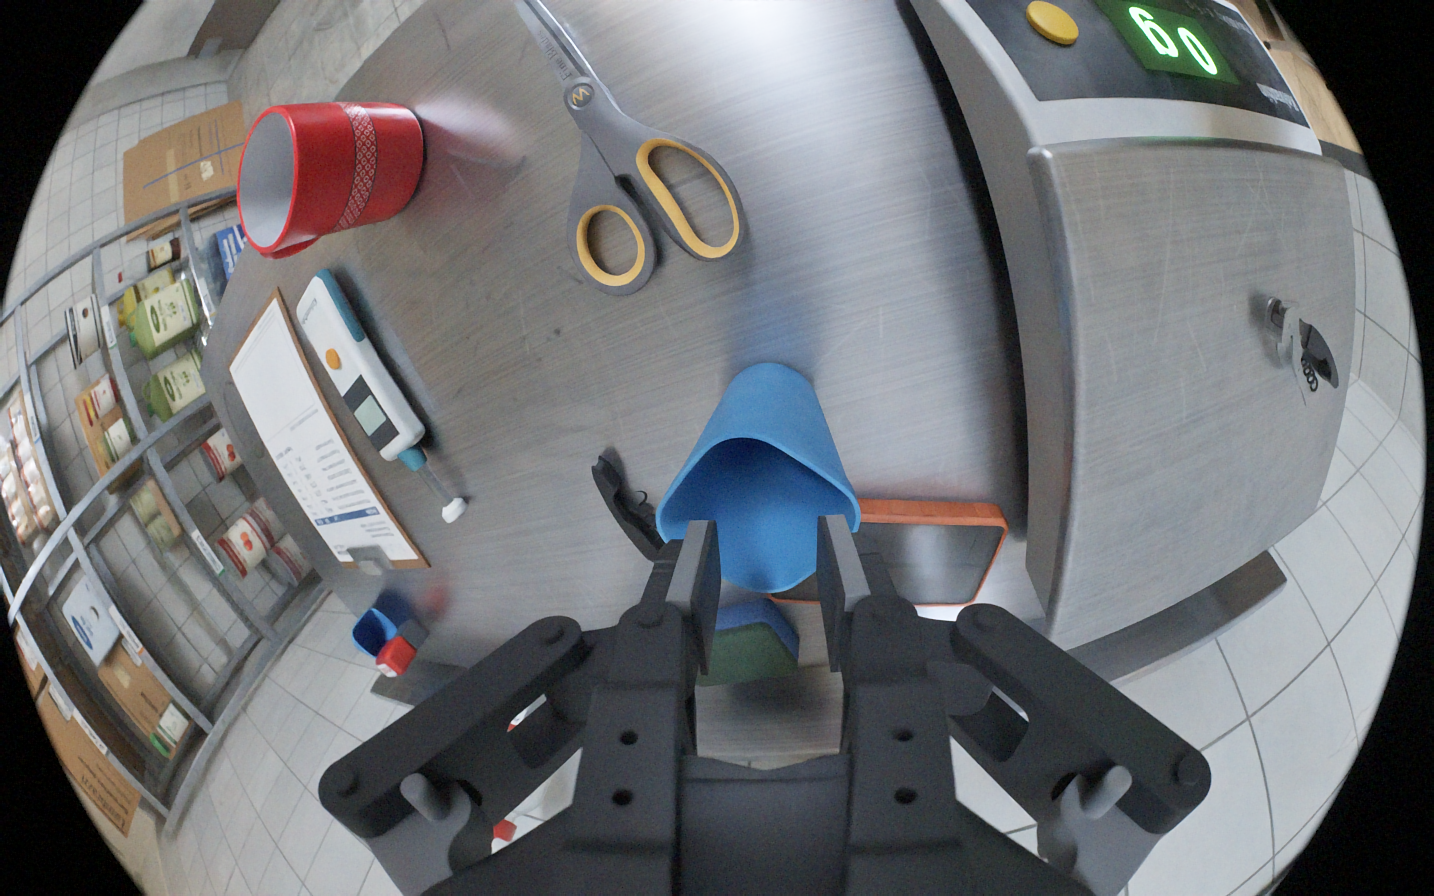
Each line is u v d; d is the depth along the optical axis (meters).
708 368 0.237
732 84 0.159
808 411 0.182
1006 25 0.084
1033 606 0.286
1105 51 0.069
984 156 0.137
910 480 0.250
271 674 0.745
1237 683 0.133
